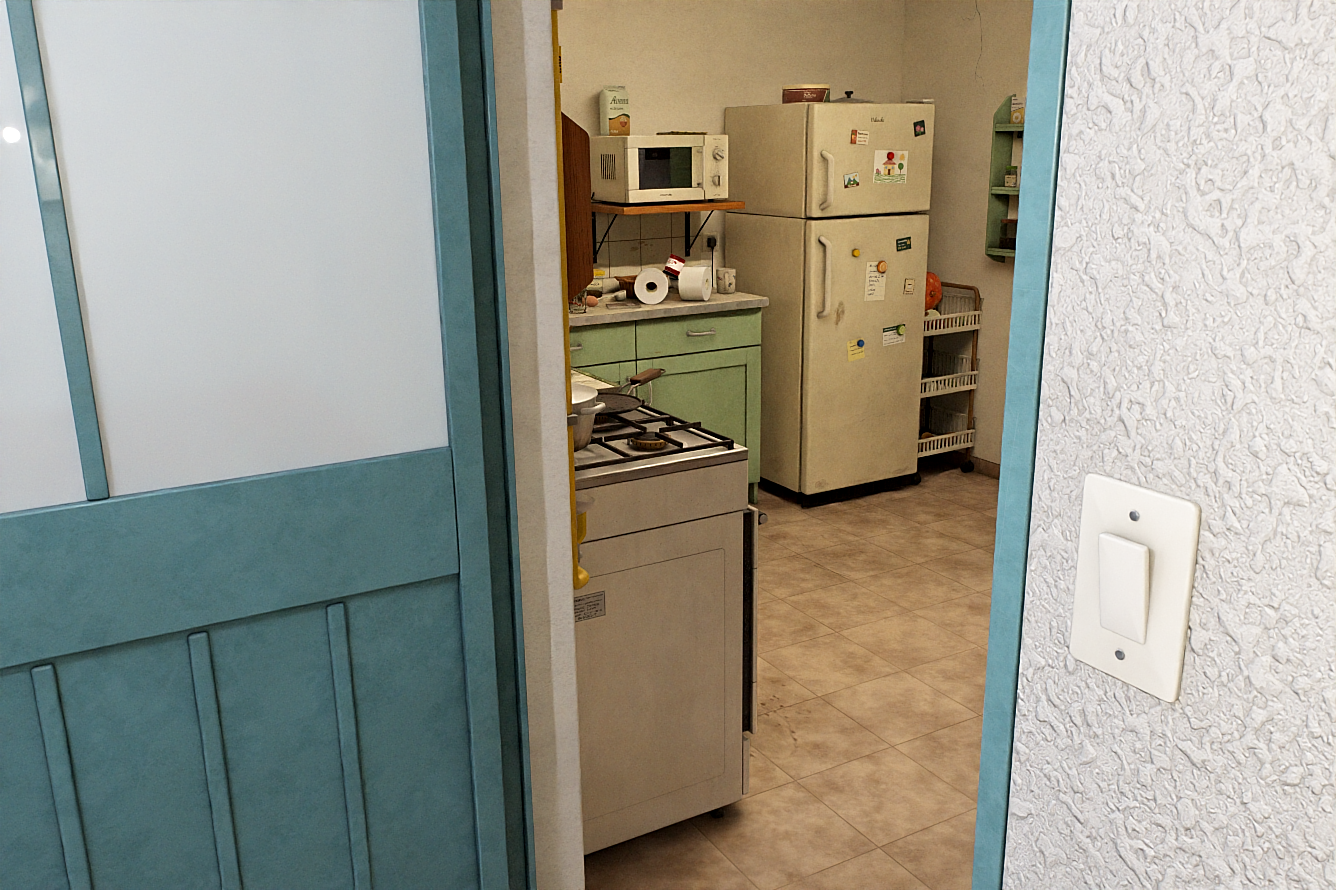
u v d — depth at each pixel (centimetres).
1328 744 54.1
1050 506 67.1
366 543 146.3
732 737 248.4
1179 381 58.3
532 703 172.5
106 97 121.5
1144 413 60.4
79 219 122.9
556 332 160.3
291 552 141.6
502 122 149.4
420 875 163.3
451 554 152.7
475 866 167.7
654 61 452.0
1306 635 54.3
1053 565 67.5
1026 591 69.8
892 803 258.2
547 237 156.3
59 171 120.9
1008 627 71.6
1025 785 72.3
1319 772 54.7
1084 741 67.5
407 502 147.8
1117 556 61.5
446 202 141.3
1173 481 59.4
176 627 136.6
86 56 119.8
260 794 148.2
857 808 256.5
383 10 133.7
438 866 164.4
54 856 136.8
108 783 138.0
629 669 229.9
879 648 336.3
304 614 145.6
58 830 136.4
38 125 118.4
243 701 144.2
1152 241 58.4
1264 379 54.2
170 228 127.6
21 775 132.8
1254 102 52.7
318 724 150.0
